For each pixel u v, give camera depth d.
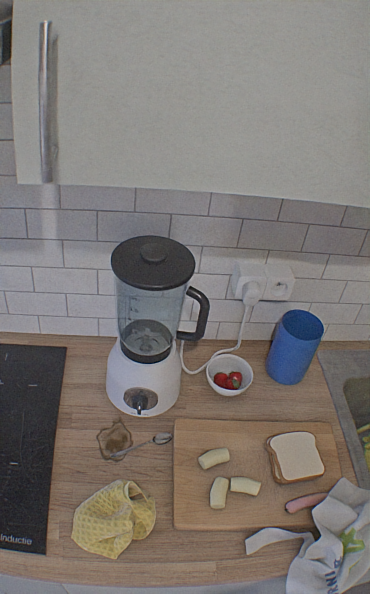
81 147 0.463
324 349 1.162
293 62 0.412
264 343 1.159
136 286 0.718
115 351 0.904
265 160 0.487
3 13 0.370
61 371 1.011
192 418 0.961
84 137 0.456
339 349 1.167
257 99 0.439
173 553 0.720
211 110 0.446
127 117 0.445
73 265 0.968
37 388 0.965
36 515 0.737
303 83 0.428
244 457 0.872
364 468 0.883
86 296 1.029
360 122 0.458
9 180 0.822
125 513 0.724
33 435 0.872
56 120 0.440
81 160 0.473
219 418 0.967
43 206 0.867
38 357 1.034
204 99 0.437
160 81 0.422
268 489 0.818
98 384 1.004
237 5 0.371
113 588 0.784
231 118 0.453
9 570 0.640
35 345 1.061
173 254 0.782
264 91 0.434
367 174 0.502
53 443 0.865
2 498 0.751
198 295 0.759
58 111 0.434
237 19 0.381
